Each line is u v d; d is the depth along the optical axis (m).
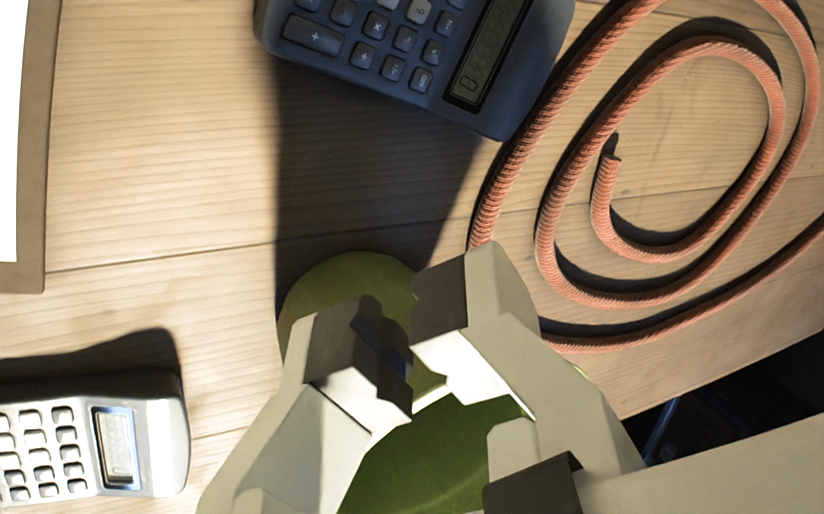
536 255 0.321
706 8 0.295
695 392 2.334
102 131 0.191
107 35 0.177
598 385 0.442
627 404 0.485
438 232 0.287
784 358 2.299
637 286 0.397
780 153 0.405
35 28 0.155
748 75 0.341
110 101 0.188
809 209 0.476
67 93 0.179
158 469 0.253
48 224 0.197
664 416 2.436
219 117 0.209
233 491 0.080
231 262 0.242
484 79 0.235
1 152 0.167
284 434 0.086
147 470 0.252
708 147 0.357
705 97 0.331
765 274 0.474
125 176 0.203
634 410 0.498
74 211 0.200
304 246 0.255
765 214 0.438
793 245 0.490
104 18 0.174
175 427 0.245
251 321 0.262
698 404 2.309
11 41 0.153
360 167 0.248
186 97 0.200
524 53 0.231
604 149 0.312
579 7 0.258
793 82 0.369
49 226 0.198
